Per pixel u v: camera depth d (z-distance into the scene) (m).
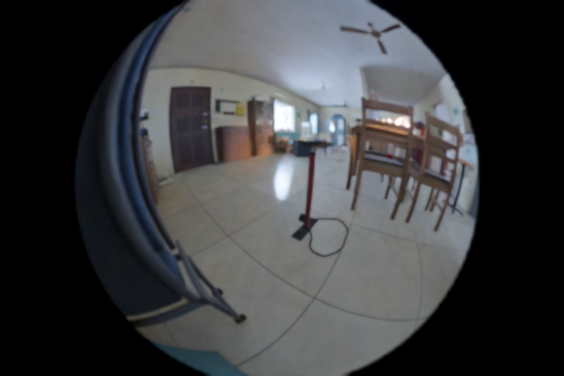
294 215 0.915
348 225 0.748
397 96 2.314
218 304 0.154
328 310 0.269
